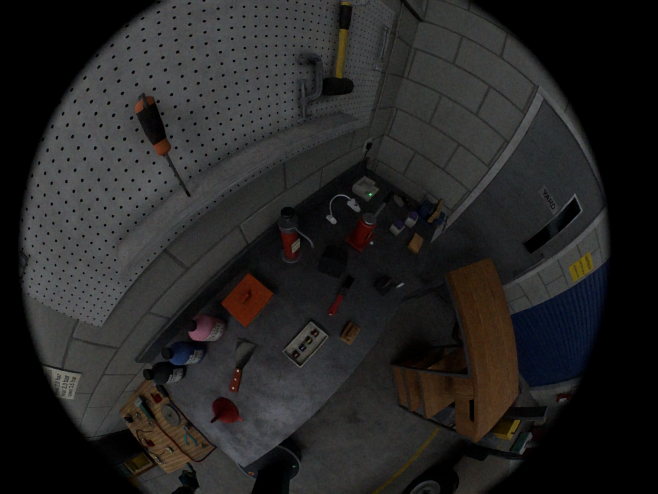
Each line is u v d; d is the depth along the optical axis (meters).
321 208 0.909
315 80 0.330
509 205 0.631
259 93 0.267
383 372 1.282
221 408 0.412
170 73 0.109
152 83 0.099
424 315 1.548
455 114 0.577
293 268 0.743
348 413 1.093
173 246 0.376
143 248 0.201
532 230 0.540
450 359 0.920
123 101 0.079
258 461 0.642
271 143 0.362
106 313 0.217
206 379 0.490
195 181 0.291
